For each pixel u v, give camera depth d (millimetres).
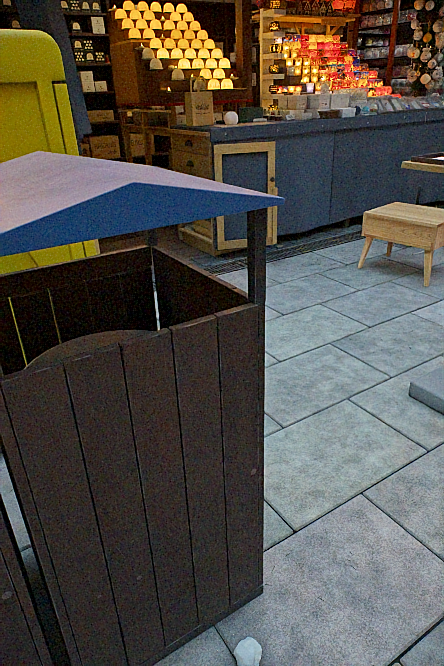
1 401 647
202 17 5761
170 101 3705
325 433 1753
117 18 4053
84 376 700
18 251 567
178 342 770
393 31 5087
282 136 3498
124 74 4201
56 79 1467
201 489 932
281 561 1286
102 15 4960
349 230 4187
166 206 649
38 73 1423
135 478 828
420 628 1117
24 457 695
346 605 1172
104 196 598
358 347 2314
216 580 1073
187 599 1040
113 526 842
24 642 829
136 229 638
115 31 4124
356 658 1063
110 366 718
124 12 4059
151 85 3844
